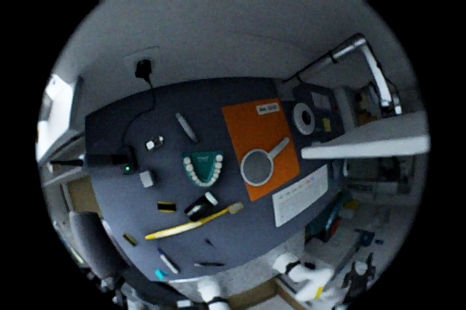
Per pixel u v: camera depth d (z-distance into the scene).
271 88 0.437
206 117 0.348
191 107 0.336
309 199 0.449
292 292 0.692
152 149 0.284
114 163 0.179
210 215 0.322
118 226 0.217
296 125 0.443
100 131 0.228
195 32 0.163
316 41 0.208
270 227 0.391
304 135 0.476
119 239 0.205
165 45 0.168
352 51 0.141
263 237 0.379
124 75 0.185
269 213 0.393
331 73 0.413
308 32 0.178
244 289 0.436
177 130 0.319
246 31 0.187
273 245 0.392
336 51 0.184
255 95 0.409
